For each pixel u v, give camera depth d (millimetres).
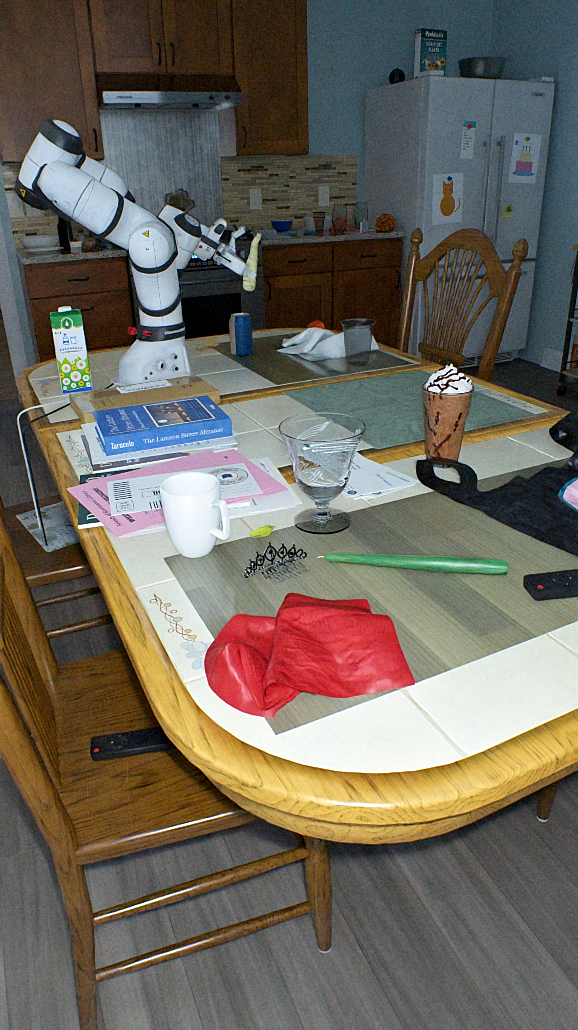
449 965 1155
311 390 1653
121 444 1280
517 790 601
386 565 903
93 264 3523
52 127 1568
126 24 3382
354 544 966
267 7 3604
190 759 643
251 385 1709
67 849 863
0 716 729
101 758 1008
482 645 753
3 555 1080
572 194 4159
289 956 1180
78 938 946
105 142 3845
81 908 921
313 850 1058
